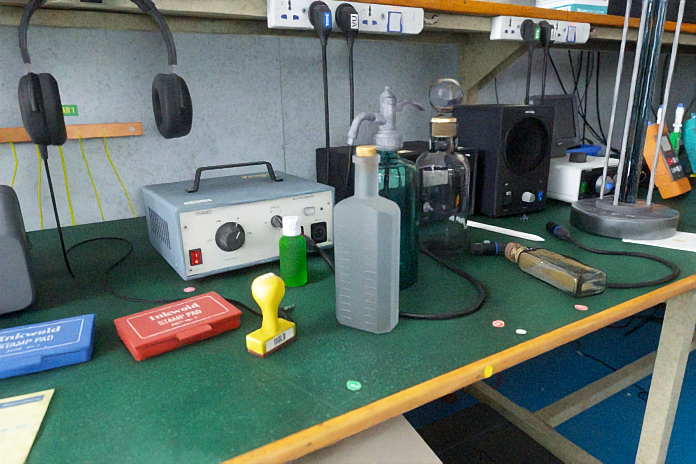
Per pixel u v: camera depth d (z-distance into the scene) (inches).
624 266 25.17
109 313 20.66
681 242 28.77
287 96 42.42
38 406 14.50
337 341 18.10
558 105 41.04
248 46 39.63
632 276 23.84
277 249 25.60
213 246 23.51
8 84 32.15
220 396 14.94
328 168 28.81
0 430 13.53
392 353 17.22
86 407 14.51
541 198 35.29
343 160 30.66
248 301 21.64
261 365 16.59
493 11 33.56
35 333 17.61
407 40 42.20
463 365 16.42
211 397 14.90
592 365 64.80
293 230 22.51
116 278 24.54
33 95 19.01
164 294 22.52
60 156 34.70
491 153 33.19
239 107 40.48
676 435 51.65
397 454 25.97
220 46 38.50
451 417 45.96
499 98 55.73
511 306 20.77
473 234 31.02
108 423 13.79
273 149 42.96
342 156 30.73
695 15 47.91
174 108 21.86
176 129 22.51
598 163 37.93
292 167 44.35
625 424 53.44
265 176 30.03
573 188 36.83
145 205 27.67
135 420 13.90
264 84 41.09
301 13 26.59
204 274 23.46
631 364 56.69
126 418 13.99
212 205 22.87
